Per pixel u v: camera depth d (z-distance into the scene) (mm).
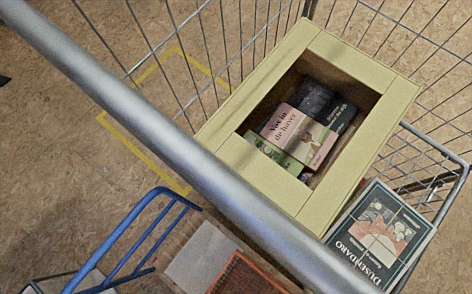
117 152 1944
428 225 733
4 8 182
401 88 725
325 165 902
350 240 725
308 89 961
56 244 1752
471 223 1741
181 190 1847
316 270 127
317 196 638
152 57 2200
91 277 1578
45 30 175
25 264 1717
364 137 683
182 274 1523
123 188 1860
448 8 2298
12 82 2151
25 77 2163
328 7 2327
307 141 867
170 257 1553
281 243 131
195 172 144
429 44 2185
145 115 153
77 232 1773
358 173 654
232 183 141
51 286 1279
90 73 163
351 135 934
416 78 2088
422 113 1993
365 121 697
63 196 1851
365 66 749
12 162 1936
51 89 2123
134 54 2213
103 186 1867
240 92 731
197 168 143
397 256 710
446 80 2077
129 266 1700
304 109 937
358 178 651
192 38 2252
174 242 1579
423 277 1647
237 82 2109
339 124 916
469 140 1920
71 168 1913
